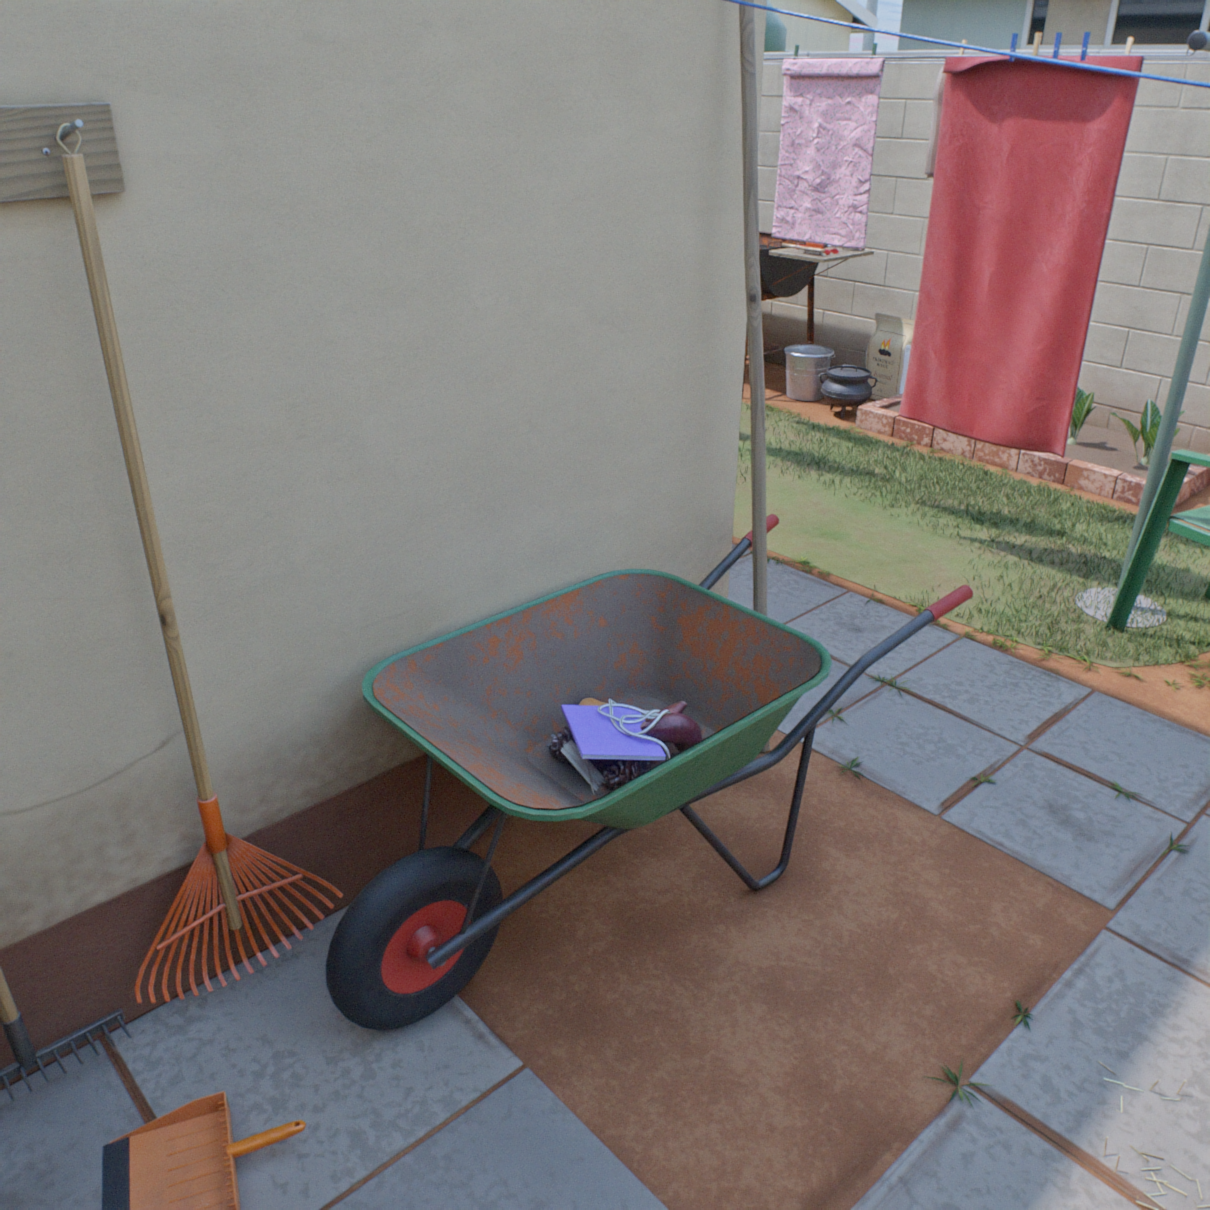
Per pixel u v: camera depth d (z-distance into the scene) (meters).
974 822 2.503
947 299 3.639
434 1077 1.863
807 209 3.980
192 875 1.877
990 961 2.109
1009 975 2.075
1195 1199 1.636
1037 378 3.475
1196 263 4.530
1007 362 3.565
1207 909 2.228
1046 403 3.493
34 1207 1.628
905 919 2.219
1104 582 3.700
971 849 2.420
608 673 2.361
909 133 5.366
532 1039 1.942
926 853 2.409
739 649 2.224
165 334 1.573
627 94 2.005
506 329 2.009
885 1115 1.792
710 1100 1.823
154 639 1.737
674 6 2.006
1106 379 4.996
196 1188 1.660
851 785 2.644
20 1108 1.791
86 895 1.816
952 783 2.643
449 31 1.710
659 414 2.390
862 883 2.320
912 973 2.083
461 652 2.124
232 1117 1.785
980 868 2.361
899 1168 1.698
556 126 1.921
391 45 1.651
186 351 1.604
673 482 2.508
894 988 2.048
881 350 5.656
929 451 5.010
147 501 1.565
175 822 1.890
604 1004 2.017
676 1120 1.787
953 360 3.699
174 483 1.666
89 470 1.567
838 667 3.167
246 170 1.568
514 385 2.071
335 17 1.575
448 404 1.979
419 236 1.810
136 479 1.542
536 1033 1.954
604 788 2.080
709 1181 1.684
